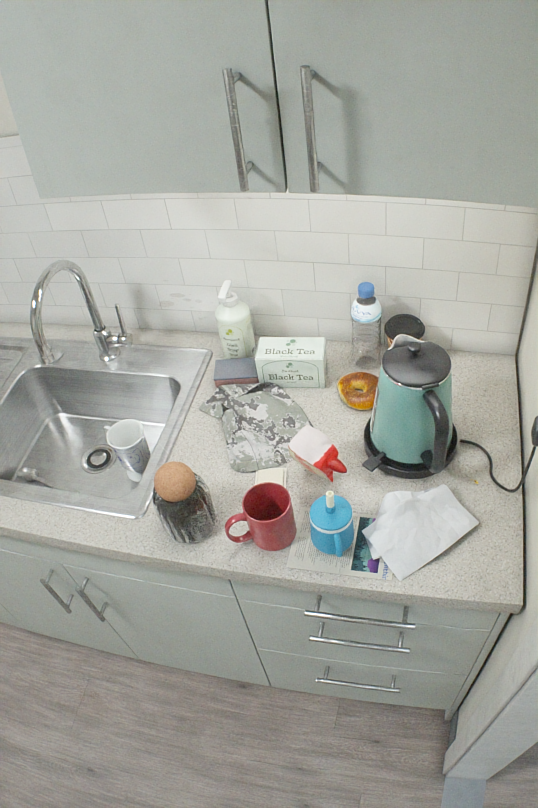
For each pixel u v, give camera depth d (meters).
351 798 1.486
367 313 1.223
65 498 1.160
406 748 1.575
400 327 1.256
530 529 1.005
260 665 1.496
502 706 0.940
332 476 1.136
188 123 0.761
